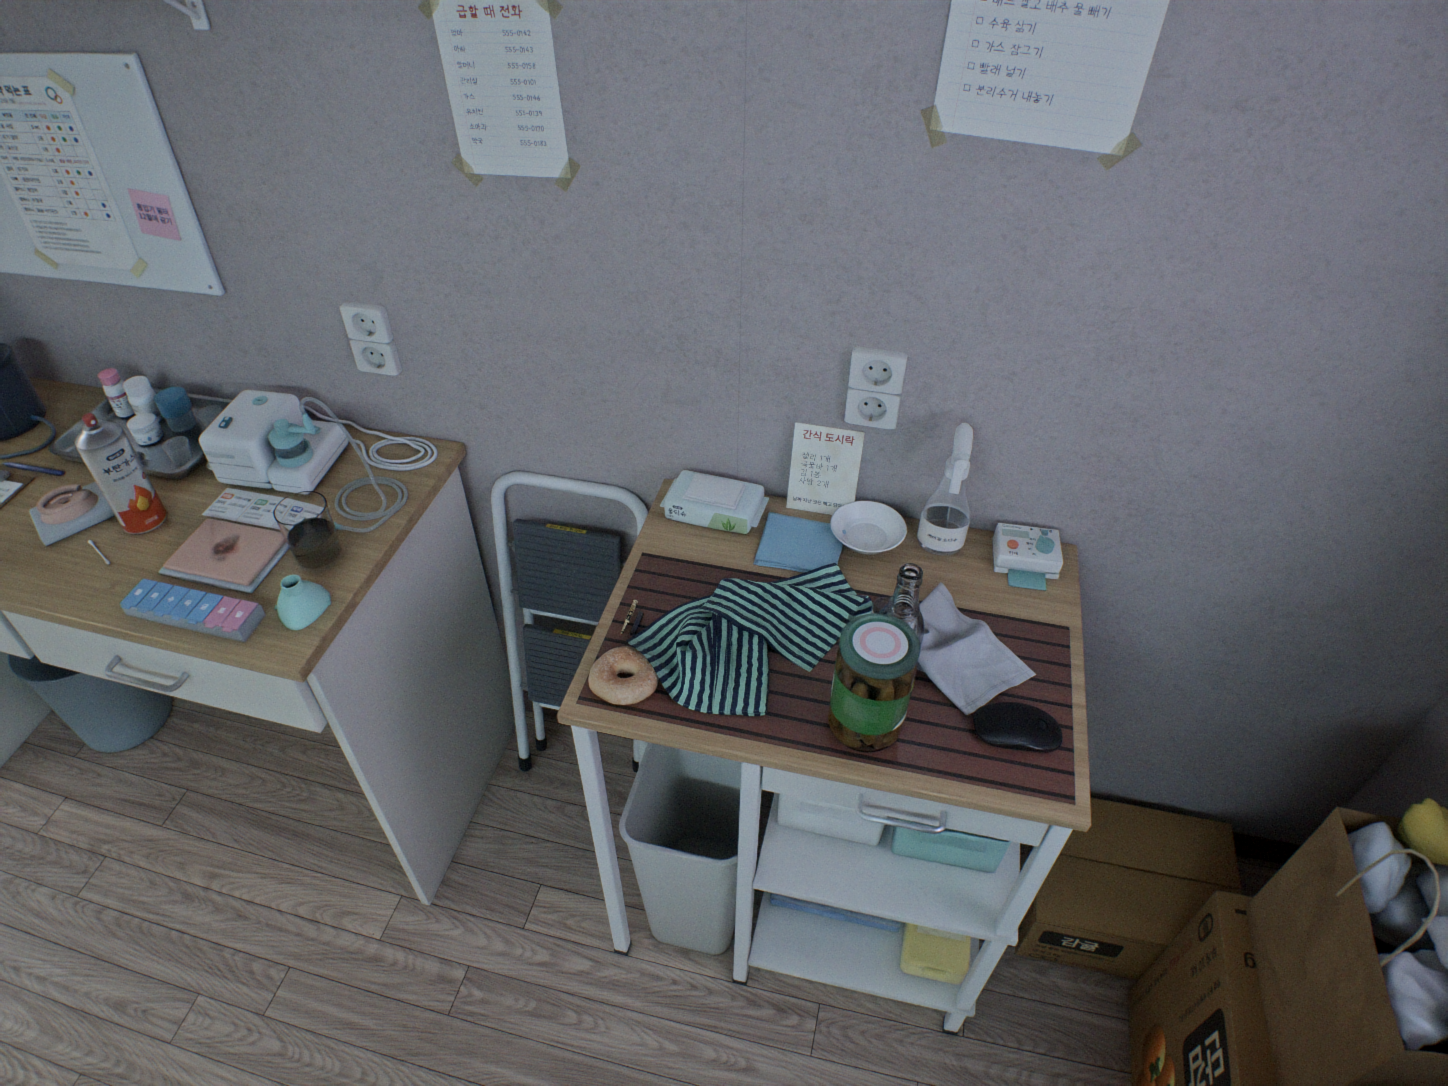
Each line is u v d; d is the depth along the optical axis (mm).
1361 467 1131
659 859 1368
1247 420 1130
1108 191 988
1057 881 1557
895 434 1279
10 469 1446
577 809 1830
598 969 1597
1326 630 1321
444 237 1237
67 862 1727
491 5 1009
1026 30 900
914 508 1360
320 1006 1542
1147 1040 1421
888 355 1183
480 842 1775
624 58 1018
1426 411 1059
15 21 1156
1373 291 983
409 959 1606
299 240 1298
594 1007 1549
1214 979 1228
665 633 1194
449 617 1569
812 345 1215
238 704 1275
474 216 1204
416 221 1230
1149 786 1667
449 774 1674
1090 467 1236
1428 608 1248
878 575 1276
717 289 1193
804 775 1087
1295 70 861
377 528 1339
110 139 1237
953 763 1052
